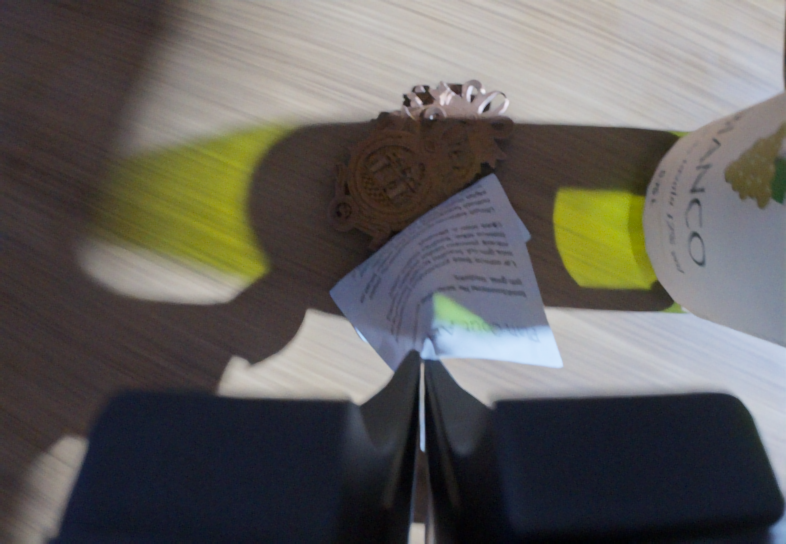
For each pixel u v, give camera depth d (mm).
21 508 249
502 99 208
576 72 204
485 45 206
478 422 88
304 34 214
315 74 215
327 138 216
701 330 207
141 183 226
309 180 218
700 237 138
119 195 228
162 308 230
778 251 101
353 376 223
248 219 222
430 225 185
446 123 203
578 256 210
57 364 239
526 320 160
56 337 238
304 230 220
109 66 224
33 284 237
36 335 239
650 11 198
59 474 244
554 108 206
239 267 225
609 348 211
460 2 206
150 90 223
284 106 217
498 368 217
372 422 89
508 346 148
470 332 144
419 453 223
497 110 202
